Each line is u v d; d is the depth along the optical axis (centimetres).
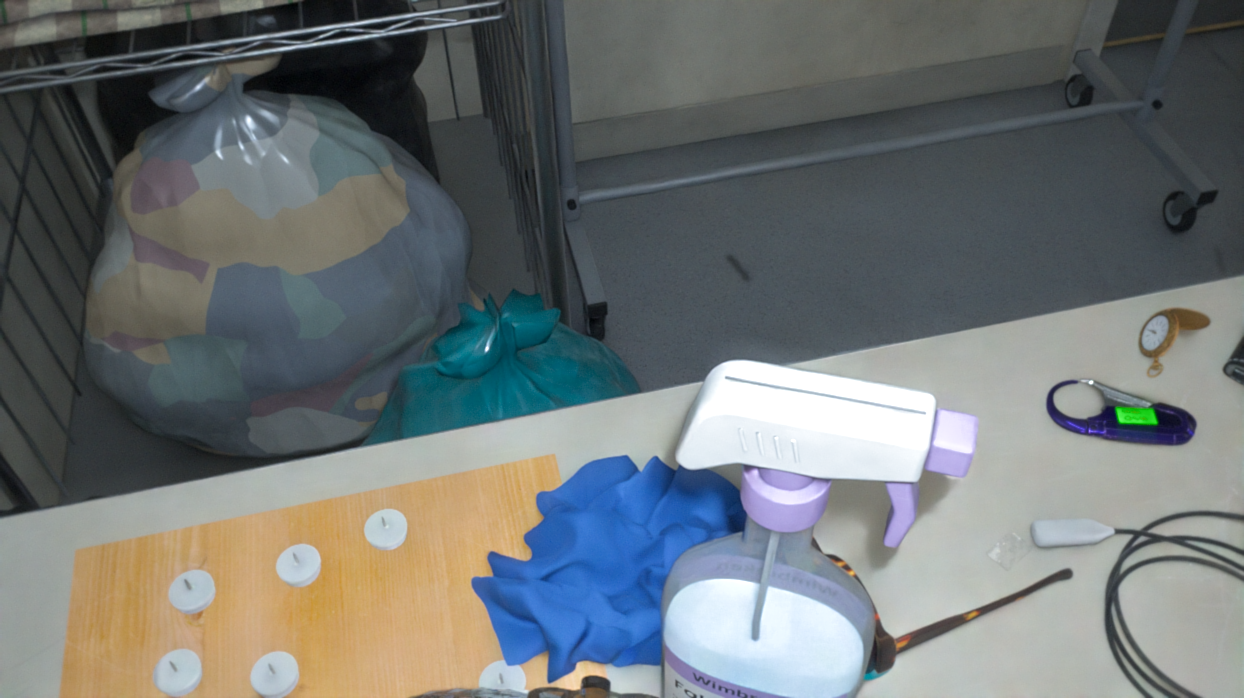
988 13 218.4
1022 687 57.4
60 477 161.7
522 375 94.8
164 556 63.7
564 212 190.5
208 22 147.1
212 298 128.3
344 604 61.4
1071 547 62.8
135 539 64.5
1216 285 76.0
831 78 221.3
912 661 58.5
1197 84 233.2
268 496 66.4
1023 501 64.9
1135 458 66.7
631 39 204.2
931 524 64.0
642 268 200.8
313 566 62.1
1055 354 72.3
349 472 67.4
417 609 61.1
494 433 69.1
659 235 206.5
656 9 200.8
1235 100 229.3
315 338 133.4
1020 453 67.2
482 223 185.1
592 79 208.6
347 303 132.9
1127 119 209.4
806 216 209.0
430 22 192.4
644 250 203.9
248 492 66.6
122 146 160.2
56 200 181.9
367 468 67.6
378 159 132.4
